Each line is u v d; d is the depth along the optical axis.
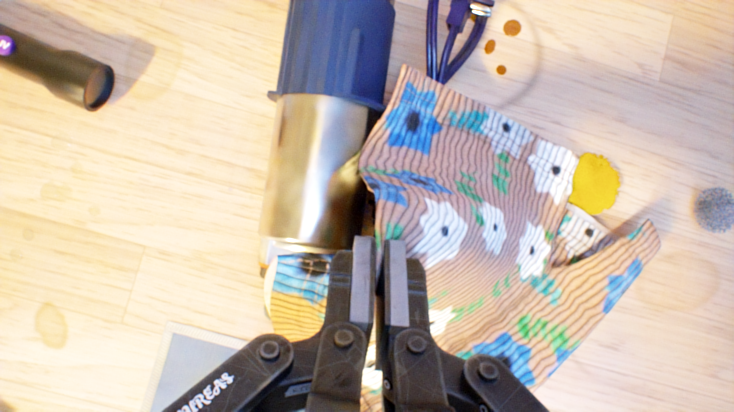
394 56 0.293
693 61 0.307
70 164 0.276
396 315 0.145
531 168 0.286
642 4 0.307
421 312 0.152
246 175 0.283
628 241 0.273
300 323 0.204
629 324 0.293
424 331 0.141
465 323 0.262
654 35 0.306
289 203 0.234
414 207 0.189
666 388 0.292
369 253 0.163
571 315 0.276
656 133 0.302
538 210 0.282
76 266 0.273
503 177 0.275
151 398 0.270
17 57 0.255
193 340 0.274
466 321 0.262
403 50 0.294
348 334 0.135
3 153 0.274
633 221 0.298
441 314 0.245
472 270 0.230
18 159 0.274
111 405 0.269
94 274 0.273
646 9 0.307
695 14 0.309
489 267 0.242
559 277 0.281
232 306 0.277
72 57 0.257
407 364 0.132
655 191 0.300
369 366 0.250
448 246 0.204
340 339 0.134
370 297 0.149
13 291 0.269
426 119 0.262
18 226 0.272
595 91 0.301
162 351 0.272
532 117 0.297
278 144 0.241
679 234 0.299
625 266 0.275
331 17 0.232
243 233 0.280
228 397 0.119
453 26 0.264
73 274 0.272
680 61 0.307
